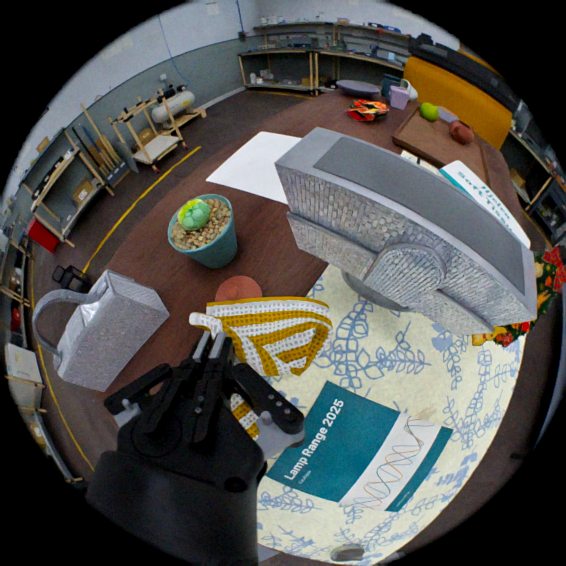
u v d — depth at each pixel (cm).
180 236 23.4
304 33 147.3
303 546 11.5
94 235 142.2
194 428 7.2
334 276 27.5
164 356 25.3
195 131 190.2
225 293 26.5
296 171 11.3
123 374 24.3
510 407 61.0
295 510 15.5
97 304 17.7
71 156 86.8
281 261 29.4
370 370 22.7
